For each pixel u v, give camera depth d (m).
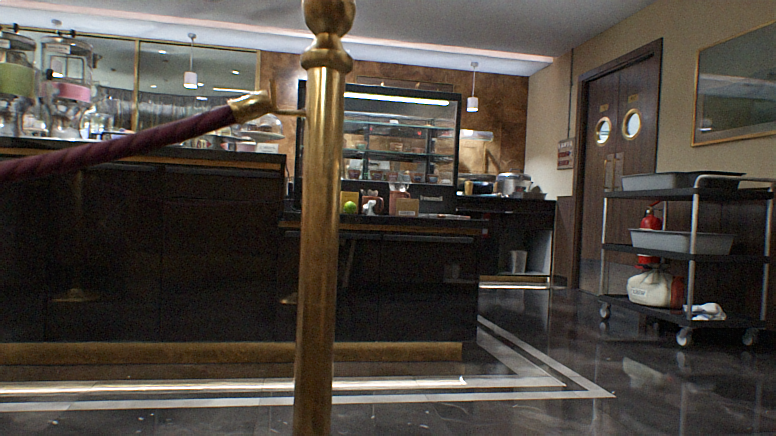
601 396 1.988
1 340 1.981
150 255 2.070
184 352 2.159
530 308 3.846
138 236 2.059
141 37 5.388
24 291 1.991
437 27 4.796
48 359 2.066
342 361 2.283
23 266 1.988
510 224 5.345
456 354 2.375
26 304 1.993
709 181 2.810
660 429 1.695
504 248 5.999
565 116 5.315
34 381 1.876
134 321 2.066
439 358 2.361
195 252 2.100
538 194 5.392
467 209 5.225
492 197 5.273
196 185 2.094
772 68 2.982
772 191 2.813
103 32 5.281
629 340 2.950
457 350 2.376
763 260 2.811
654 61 3.974
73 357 2.082
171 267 2.085
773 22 2.974
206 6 4.537
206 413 1.659
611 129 4.588
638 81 4.247
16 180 0.596
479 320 3.323
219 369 2.106
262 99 0.633
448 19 4.586
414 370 2.209
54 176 1.998
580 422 1.723
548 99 5.696
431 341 2.292
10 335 1.986
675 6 3.802
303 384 0.646
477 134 6.109
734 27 3.273
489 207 5.298
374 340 2.245
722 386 2.180
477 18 4.533
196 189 2.094
